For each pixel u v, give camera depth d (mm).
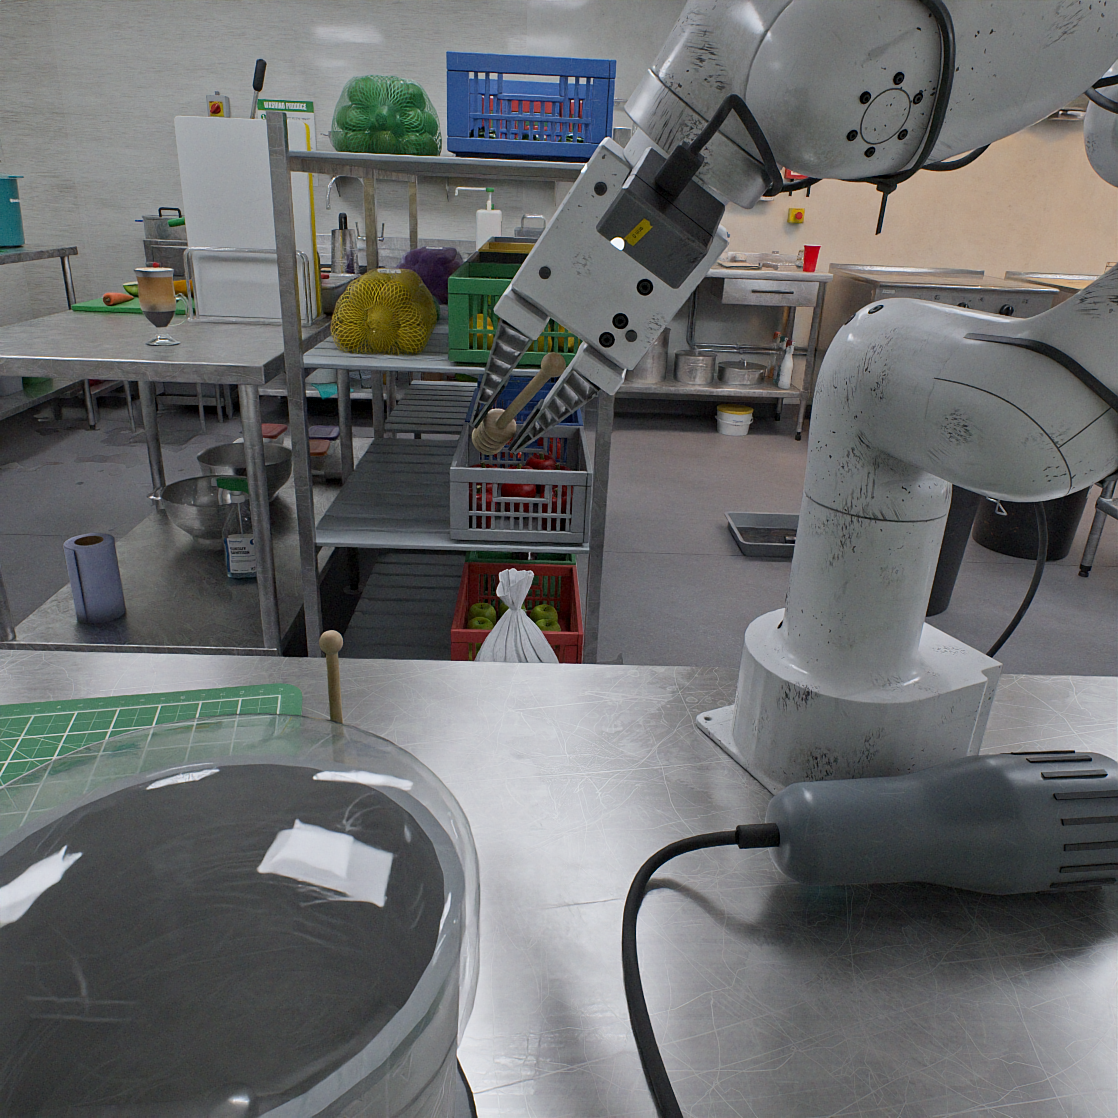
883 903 447
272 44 4602
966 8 325
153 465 2679
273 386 4747
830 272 5006
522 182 4891
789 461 4535
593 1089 348
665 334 4846
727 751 562
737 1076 355
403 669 644
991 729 602
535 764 544
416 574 2676
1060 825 425
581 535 1893
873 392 433
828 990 396
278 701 593
